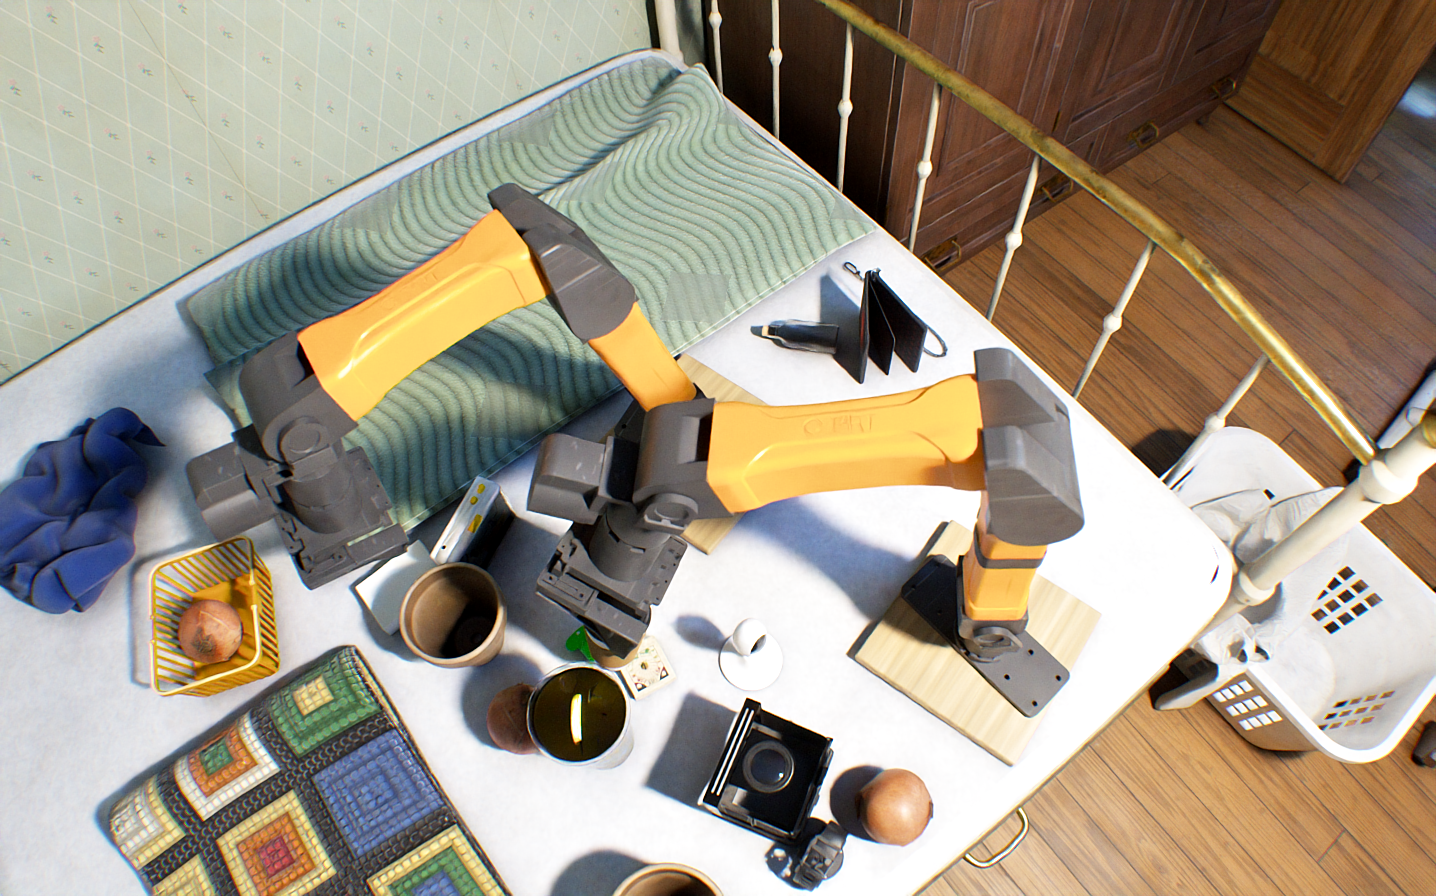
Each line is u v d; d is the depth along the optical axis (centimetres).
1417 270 197.1
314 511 65.9
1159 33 163.5
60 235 115.9
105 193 116.5
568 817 82.6
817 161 159.2
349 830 79.9
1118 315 97.8
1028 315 192.9
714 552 97.8
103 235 120.8
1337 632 143.1
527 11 141.6
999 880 130.6
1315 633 147.6
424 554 96.3
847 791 82.8
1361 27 185.6
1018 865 131.7
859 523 98.7
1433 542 156.9
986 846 133.7
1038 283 198.0
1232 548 153.6
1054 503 51.8
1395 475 72.4
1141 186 215.1
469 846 79.6
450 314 60.1
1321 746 113.7
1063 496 51.6
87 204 115.7
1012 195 176.3
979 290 197.4
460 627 93.1
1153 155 221.8
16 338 121.7
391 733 85.6
